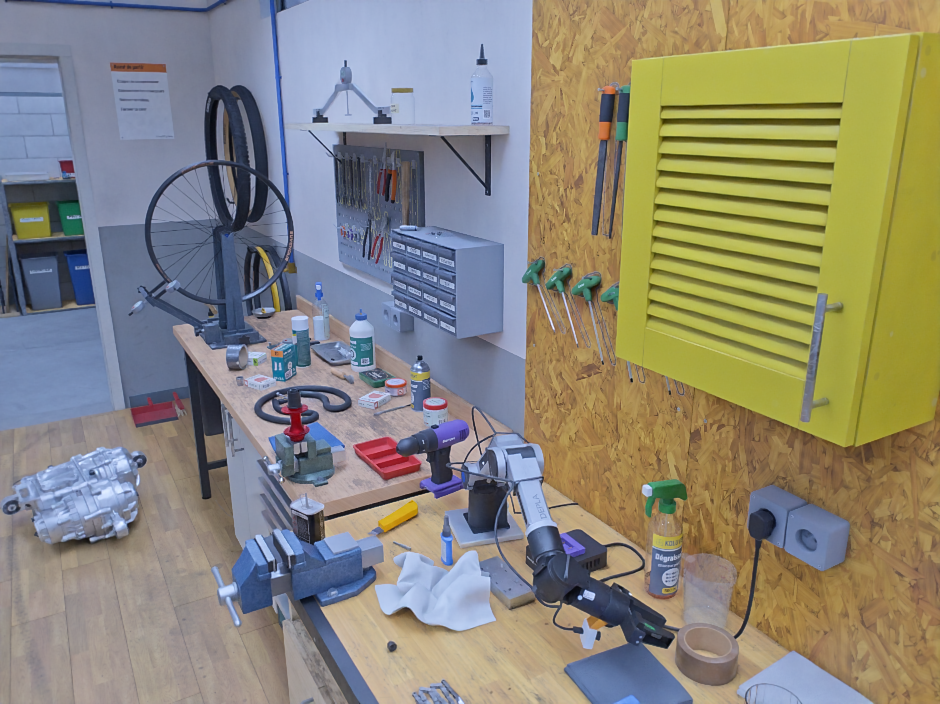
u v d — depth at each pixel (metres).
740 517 1.392
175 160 4.489
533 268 1.823
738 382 1.092
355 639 1.374
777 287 1.016
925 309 0.966
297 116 3.259
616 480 1.699
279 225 3.760
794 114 0.950
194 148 4.525
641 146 1.190
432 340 2.427
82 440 4.251
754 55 0.985
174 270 4.647
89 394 4.956
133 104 4.298
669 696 1.221
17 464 3.960
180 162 4.505
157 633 2.659
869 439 0.979
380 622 1.420
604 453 1.722
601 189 1.547
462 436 1.802
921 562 1.100
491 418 2.142
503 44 1.826
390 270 2.596
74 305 7.222
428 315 2.091
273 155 3.665
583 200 1.648
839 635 1.243
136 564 3.070
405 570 1.474
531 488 1.357
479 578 1.432
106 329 4.526
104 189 4.338
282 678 2.443
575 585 1.229
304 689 1.664
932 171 0.894
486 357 2.136
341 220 2.939
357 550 1.501
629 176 1.225
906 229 0.898
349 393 2.537
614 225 1.572
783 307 1.013
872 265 0.888
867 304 0.902
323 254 3.239
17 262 7.113
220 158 4.614
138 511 3.482
